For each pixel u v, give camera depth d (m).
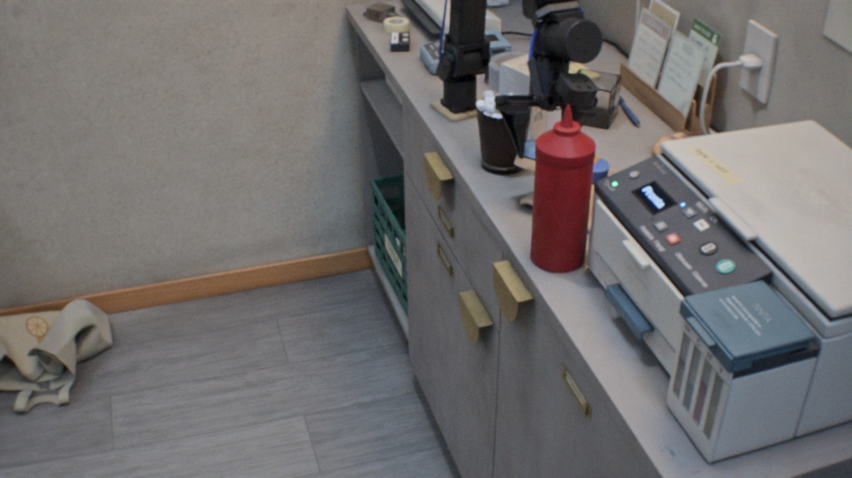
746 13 1.551
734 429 1.002
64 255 2.440
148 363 2.387
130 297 2.549
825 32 1.353
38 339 2.404
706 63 1.642
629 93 1.833
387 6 2.180
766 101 1.539
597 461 1.202
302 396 2.280
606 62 1.961
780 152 1.230
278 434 2.173
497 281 1.404
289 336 2.472
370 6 2.182
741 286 1.033
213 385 2.316
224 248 2.564
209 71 2.290
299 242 2.619
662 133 1.690
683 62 1.667
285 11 2.263
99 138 2.300
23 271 2.430
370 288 2.640
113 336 2.480
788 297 1.022
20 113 2.207
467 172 1.583
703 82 1.653
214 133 2.380
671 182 1.215
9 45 2.114
